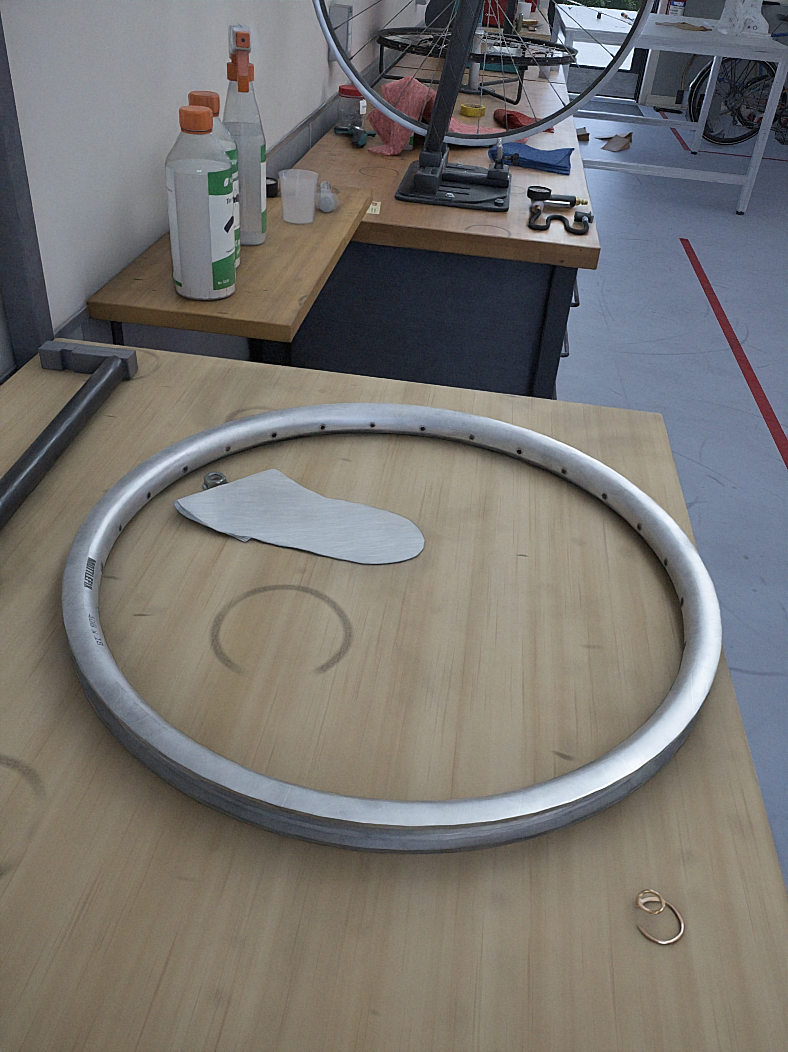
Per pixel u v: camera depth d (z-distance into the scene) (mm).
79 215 933
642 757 438
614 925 386
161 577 560
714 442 2873
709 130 7586
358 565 585
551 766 457
